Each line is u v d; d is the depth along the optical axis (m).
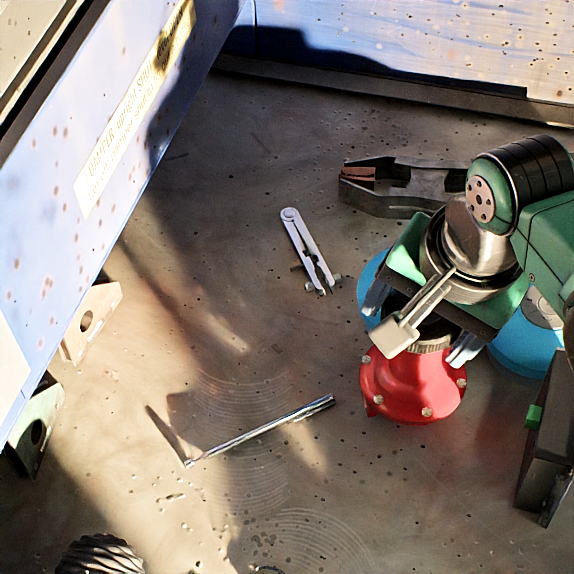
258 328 0.765
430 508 0.661
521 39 0.798
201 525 0.679
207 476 0.700
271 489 0.687
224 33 0.742
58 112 0.528
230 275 0.799
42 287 0.566
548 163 0.424
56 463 0.725
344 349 0.743
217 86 0.929
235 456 0.706
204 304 0.787
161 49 0.635
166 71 0.653
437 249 0.500
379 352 0.678
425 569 0.638
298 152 0.865
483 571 0.632
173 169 0.876
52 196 0.548
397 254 0.525
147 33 0.610
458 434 0.689
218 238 0.823
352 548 0.654
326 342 0.749
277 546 0.663
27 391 0.584
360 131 0.868
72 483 0.713
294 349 0.749
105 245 0.636
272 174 0.855
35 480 0.719
